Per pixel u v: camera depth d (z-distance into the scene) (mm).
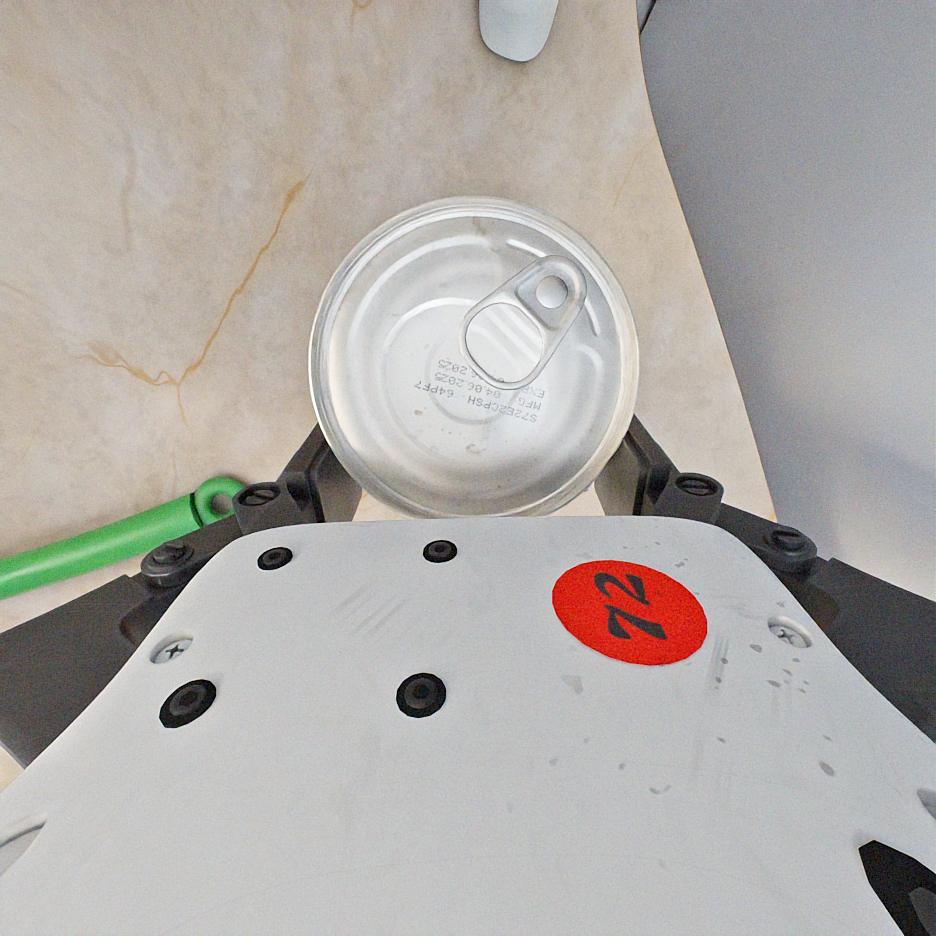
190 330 230
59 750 53
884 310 265
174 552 99
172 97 214
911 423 277
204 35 211
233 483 234
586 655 57
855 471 328
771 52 288
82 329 229
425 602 66
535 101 216
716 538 82
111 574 251
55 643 84
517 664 56
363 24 210
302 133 216
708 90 331
